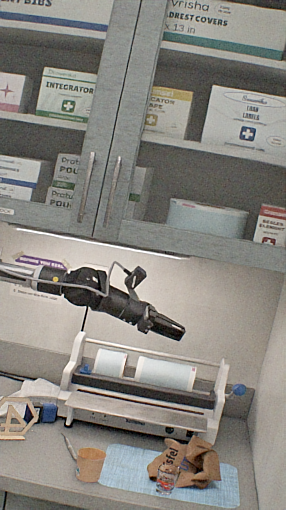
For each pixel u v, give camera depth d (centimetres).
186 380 177.5
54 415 165.9
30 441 153.7
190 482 142.6
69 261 191.5
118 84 149.7
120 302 135.7
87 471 137.8
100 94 150.5
